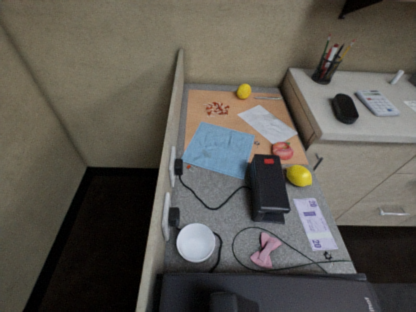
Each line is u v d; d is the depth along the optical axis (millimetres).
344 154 824
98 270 1203
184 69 988
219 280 328
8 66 877
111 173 1599
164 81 1033
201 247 532
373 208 1182
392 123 756
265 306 311
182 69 921
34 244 1048
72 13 814
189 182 663
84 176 1496
